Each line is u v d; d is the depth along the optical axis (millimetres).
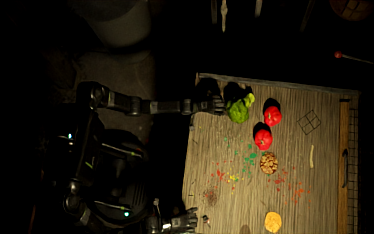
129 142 2637
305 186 1912
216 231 1894
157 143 2877
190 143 2026
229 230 1890
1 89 3122
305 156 1951
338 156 1931
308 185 1912
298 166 1941
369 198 1863
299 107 2023
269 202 1907
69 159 1617
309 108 2016
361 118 1867
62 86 3014
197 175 1977
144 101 2027
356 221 1846
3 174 2926
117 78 3052
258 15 2901
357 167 1913
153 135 2897
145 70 3047
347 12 2607
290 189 1915
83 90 1729
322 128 1982
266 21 3060
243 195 1928
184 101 1989
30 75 3132
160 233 1719
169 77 3012
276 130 2001
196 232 1902
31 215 2171
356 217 1851
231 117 1950
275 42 3007
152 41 3027
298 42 2785
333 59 2925
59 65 2774
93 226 1746
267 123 1976
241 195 1929
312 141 1969
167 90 2984
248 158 1974
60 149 1629
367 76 2864
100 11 2424
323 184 1906
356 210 1859
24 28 2285
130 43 2748
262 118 2026
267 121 1969
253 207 1908
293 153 1961
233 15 3102
